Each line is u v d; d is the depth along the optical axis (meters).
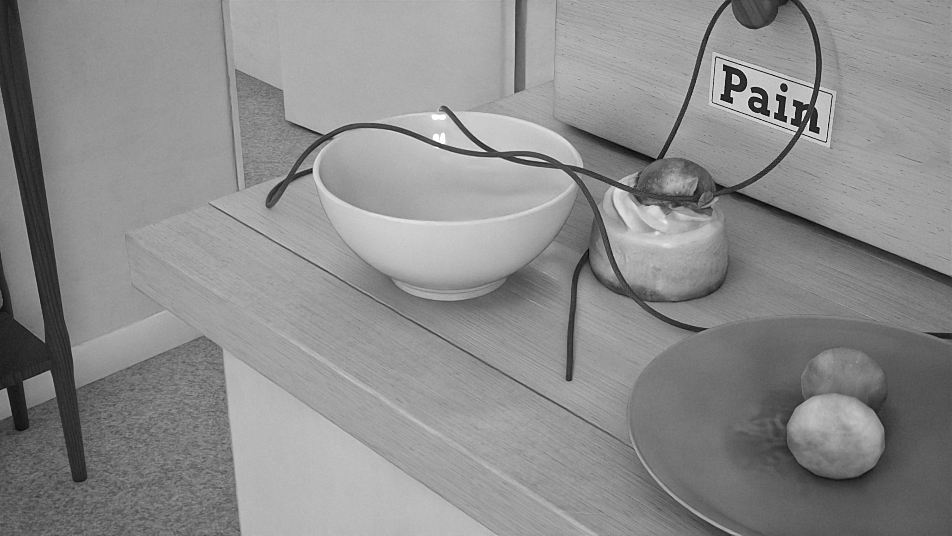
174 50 2.268
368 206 0.841
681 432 0.672
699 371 0.714
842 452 0.632
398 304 0.797
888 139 0.806
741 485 0.642
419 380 0.729
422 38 2.906
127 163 2.282
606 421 0.697
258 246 0.857
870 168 0.822
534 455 0.673
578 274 0.822
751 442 0.672
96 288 2.326
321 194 0.772
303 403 0.836
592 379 0.730
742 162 0.891
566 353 0.752
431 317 0.784
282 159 3.149
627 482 0.655
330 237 0.868
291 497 0.886
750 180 0.800
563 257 0.845
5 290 2.133
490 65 2.803
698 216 0.792
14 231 2.186
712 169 0.911
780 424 0.684
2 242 2.179
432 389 0.722
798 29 0.827
